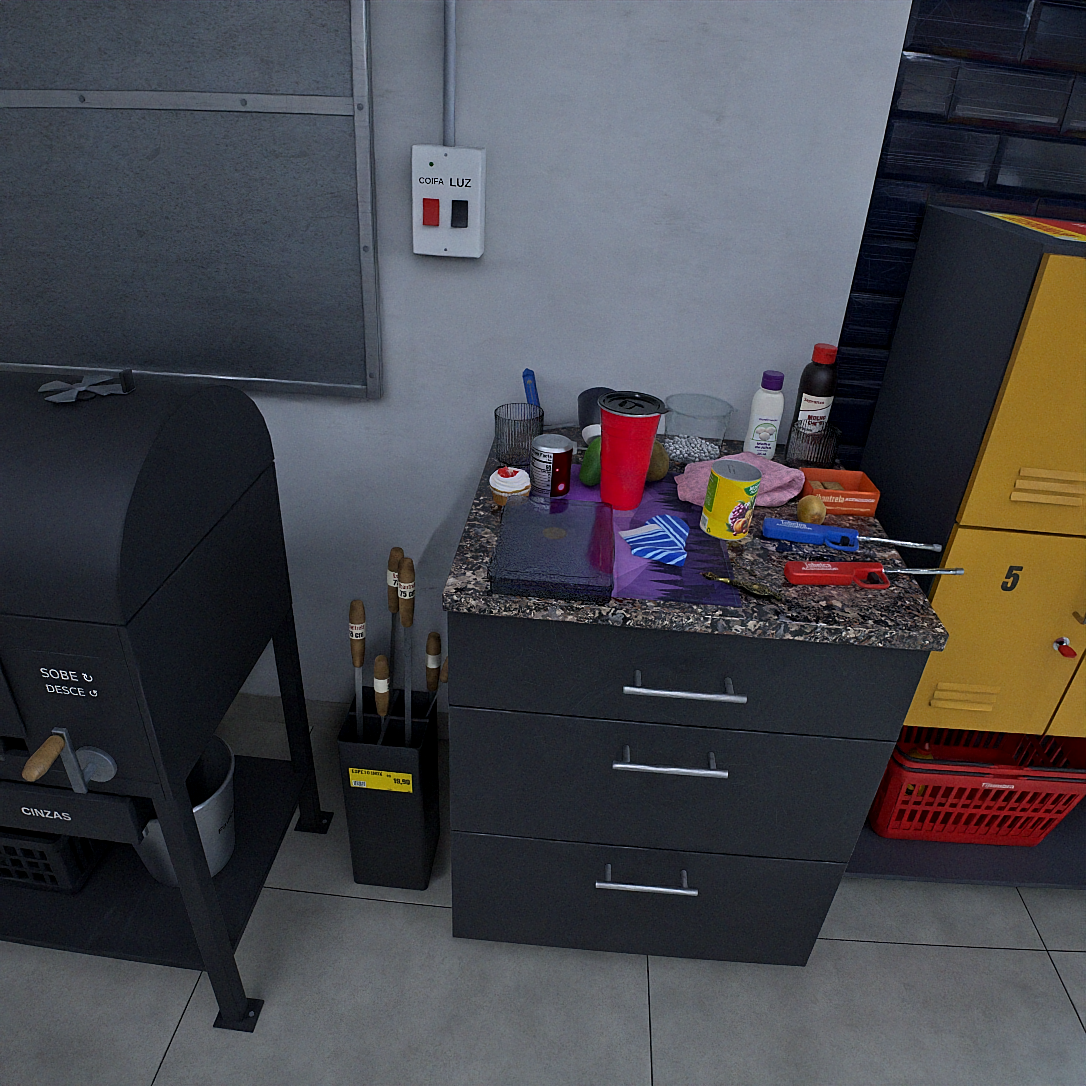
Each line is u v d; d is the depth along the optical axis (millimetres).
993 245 1091
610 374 1524
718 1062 1352
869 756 1146
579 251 1414
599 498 1283
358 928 1542
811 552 1170
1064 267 958
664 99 1282
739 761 1166
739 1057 1361
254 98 1290
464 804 1250
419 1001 1421
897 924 1613
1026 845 1630
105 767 1025
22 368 1553
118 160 1354
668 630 1056
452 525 1713
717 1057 1360
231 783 1390
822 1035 1401
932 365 1271
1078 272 959
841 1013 1439
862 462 1563
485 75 1281
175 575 1024
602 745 1167
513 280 1447
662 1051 1365
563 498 1276
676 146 1317
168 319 1495
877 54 1226
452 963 1491
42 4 1233
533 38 1249
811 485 1319
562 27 1239
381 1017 1389
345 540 1750
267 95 1287
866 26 1208
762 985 1484
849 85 1252
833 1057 1366
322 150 1330
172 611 1023
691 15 1218
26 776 892
